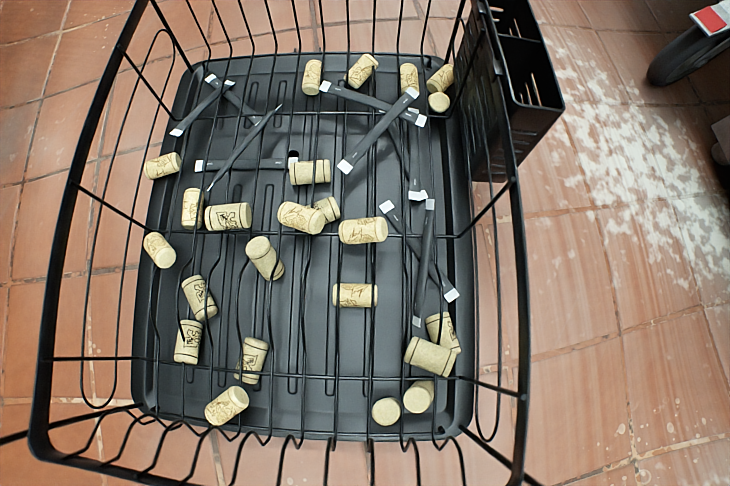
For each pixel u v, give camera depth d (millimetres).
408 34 455
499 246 380
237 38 462
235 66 399
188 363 301
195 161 372
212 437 336
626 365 341
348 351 322
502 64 217
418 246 337
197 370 319
